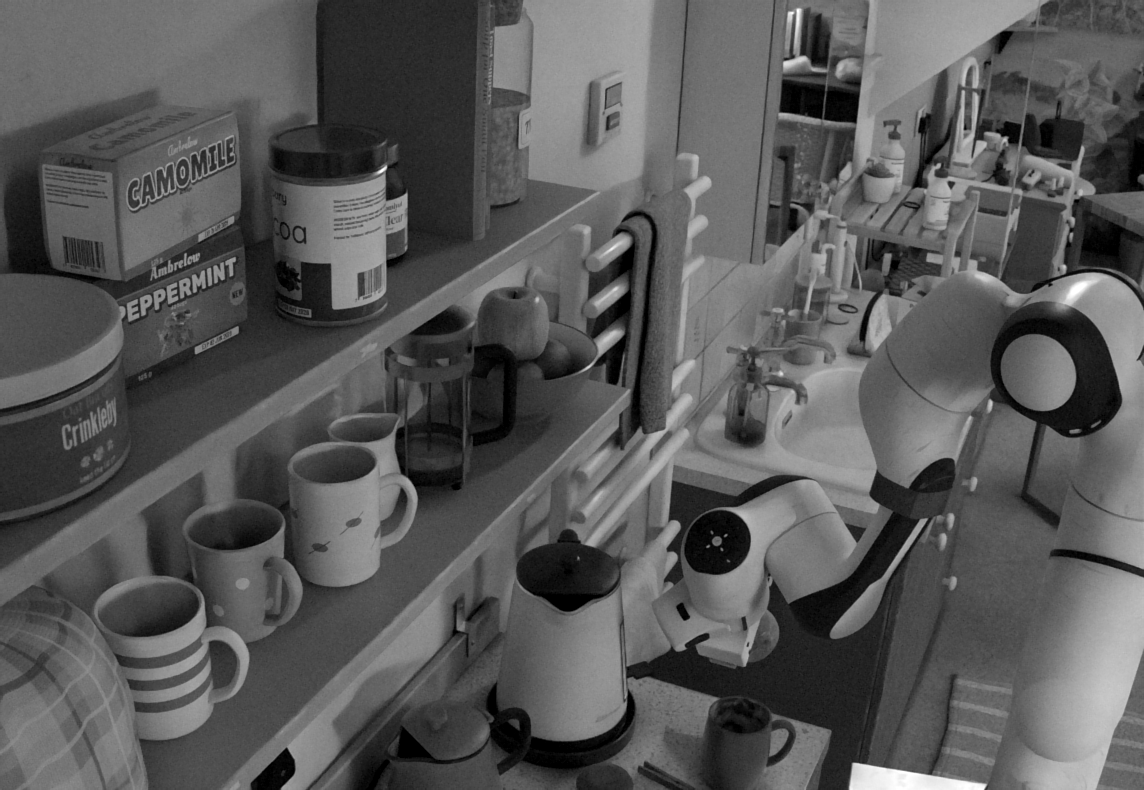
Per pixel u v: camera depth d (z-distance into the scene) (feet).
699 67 6.730
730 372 8.766
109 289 2.706
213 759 3.031
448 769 4.498
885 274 12.497
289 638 3.495
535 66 5.181
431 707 4.595
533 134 5.298
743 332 8.904
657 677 8.231
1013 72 20.357
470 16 3.560
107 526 2.403
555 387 4.538
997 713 9.974
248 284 3.433
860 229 10.412
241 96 3.528
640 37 6.149
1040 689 3.764
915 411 4.020
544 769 5.083
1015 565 12.037
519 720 4.844
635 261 5.678
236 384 2.879
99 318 2.451
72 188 2.635
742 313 8.777
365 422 4.104
